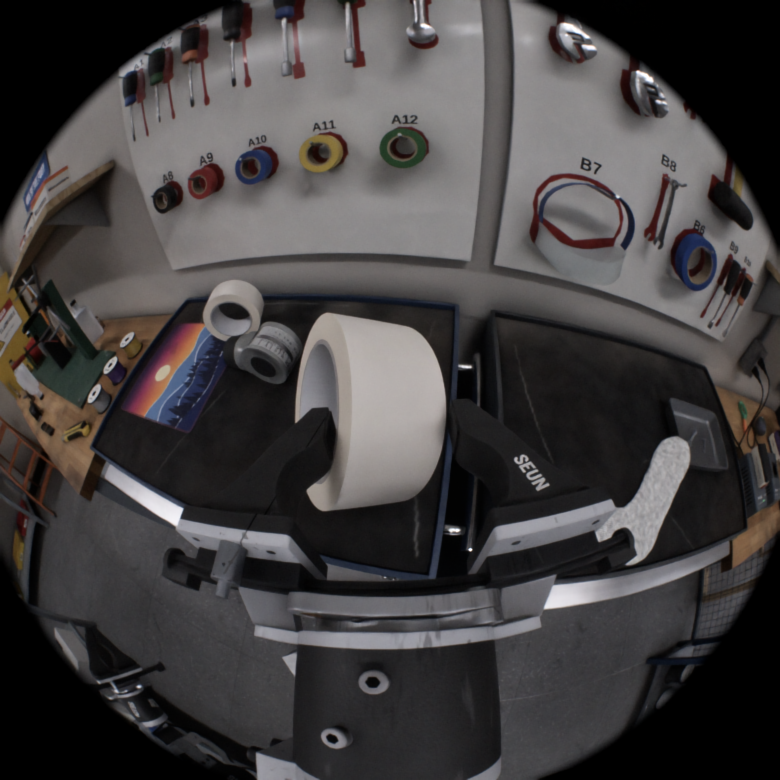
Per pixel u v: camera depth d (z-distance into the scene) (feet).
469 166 1.041
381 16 0.382
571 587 0.859
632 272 1.171
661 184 0.663
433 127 0.910
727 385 1.422
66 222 0.899
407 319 1.692
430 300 1.833
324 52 0.583
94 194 1.065
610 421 1.207
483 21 0.336
